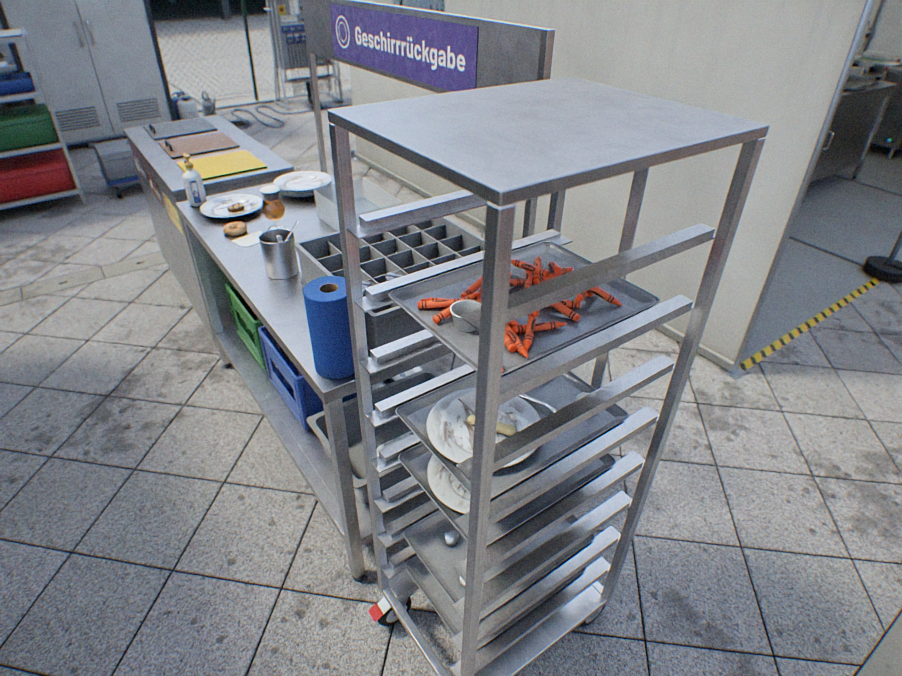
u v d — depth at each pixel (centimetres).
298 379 200.3
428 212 105.1
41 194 434.6
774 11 212.0
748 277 259.4
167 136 301.4
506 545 114.0
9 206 422.7
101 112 572.6
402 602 171.4
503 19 331.9
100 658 165.6
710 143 79.9
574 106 93.7
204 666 165.0
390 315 139.6
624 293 111.9
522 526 117.8
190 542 200.1
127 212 443.6
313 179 249.1
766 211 242.0
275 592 185.2
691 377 281.7
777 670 166.6
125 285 348.8
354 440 212.1
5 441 237.9
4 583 184.2
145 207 452.1
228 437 243.2
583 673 165.4
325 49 218.7
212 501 215.5
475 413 82.1
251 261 191.4
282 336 155.4
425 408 127.8
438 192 452.5
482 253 121.6
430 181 456.3
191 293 301.6
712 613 180.8
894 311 337.3
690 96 251.7
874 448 242.3
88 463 229.3
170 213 268.6
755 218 247.0
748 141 85.9
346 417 207.3
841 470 231.8
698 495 220.8
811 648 170.9
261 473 227.1
